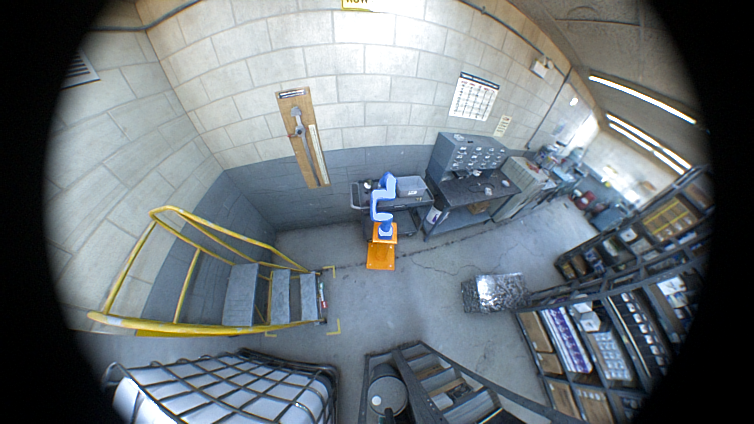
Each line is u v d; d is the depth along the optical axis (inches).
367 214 78.03
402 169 61.27
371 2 17.97
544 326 30.91
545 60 24.93
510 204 70.80
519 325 41.48
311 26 19.75
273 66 23.80
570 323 21.45
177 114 18.43
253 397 12.13
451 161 47.14
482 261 67.01
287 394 16.56
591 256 37.55
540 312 32.64
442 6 19.16
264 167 44.31
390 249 71.96
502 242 74.81
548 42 21.79
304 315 41.16
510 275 48.46
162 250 14.85
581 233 75.60
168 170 18.02
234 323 22.40
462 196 52.24
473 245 74.12
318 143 43.11
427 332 45.52
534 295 47.14
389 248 72.33
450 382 17.29
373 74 31.83
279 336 39.81
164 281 13.43
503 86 37.12
